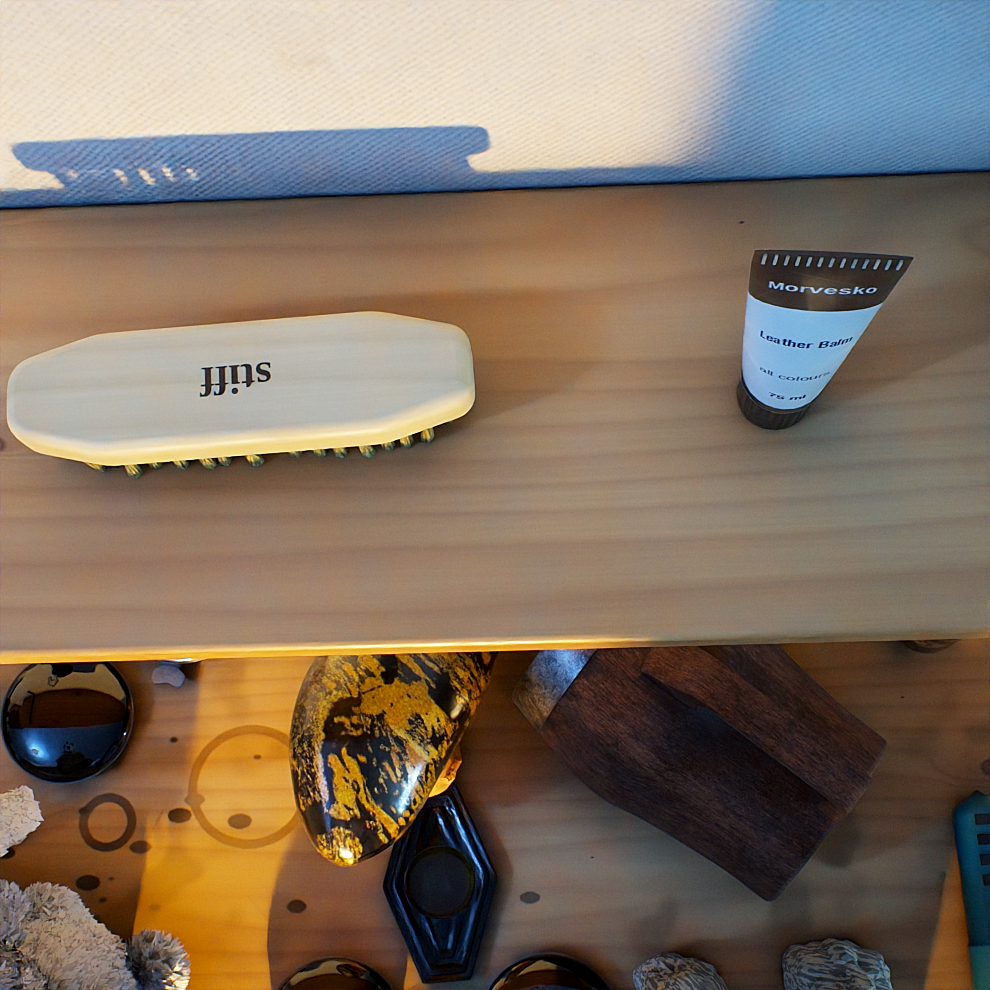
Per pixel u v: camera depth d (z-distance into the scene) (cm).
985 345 52.2
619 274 53.4
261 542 51.5
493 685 88.9
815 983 79.8
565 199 54.3
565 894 85.7
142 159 52.1
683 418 52.0
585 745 77.4
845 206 53.7
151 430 48.7
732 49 45.8
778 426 51.3
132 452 48.9
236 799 87.9
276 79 47.0
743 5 43.5
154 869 87.1
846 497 51.0
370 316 49.5
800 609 50.1
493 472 51.8
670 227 53.8
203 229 54.6
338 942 85.6
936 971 83.7
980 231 53.3
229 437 48.7
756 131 51.0
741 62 46.6
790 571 50.5
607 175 54.0
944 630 49.8
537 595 50.6
